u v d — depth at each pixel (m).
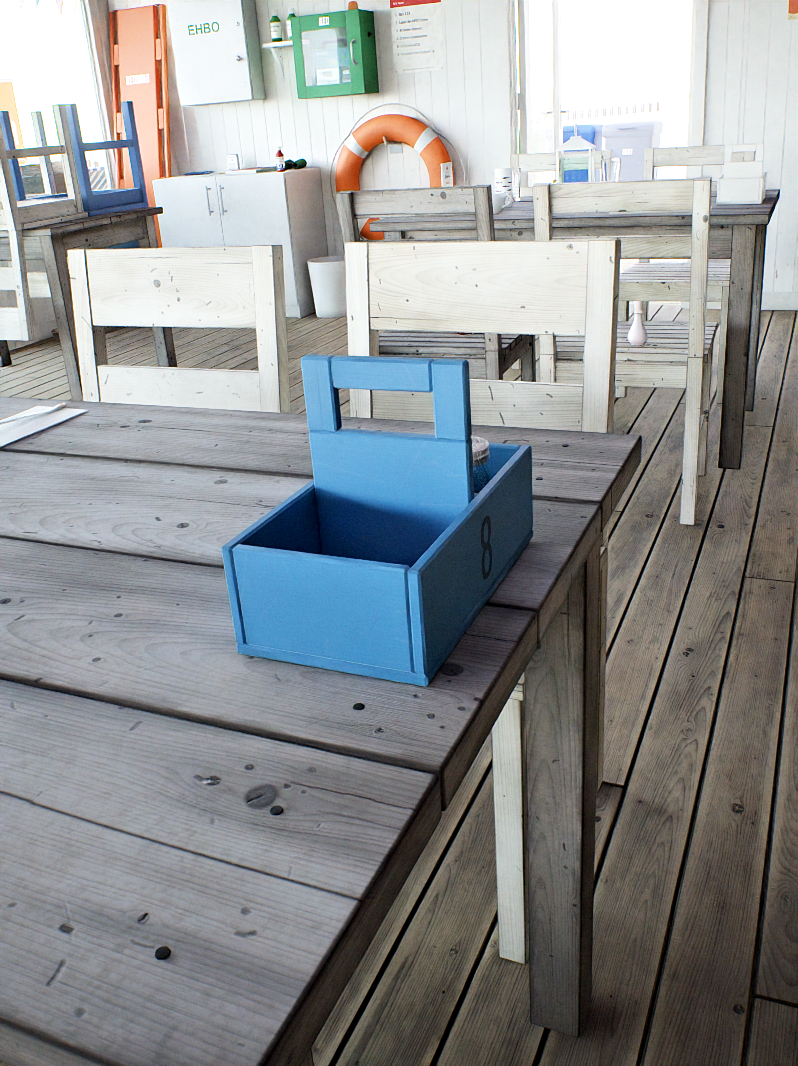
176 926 0.400
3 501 0.896
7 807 0.480
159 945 0.391
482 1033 1.195
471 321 1.416
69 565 0.749
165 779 0.493
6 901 0.419
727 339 2.787
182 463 0.958
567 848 1.064
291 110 5.615
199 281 1.578
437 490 0.621
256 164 5.839
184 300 1.599
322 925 0.396
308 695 0.557
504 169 3.144
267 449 0.980
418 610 0.535
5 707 0.566
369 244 1.451
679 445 3.166
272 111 5.663
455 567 0.578
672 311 5.141
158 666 0.598
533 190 2.320
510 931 1.273
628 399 3.688
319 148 5.641
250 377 1.588
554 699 0.992
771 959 1.265
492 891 1.416
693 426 2.464
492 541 0.641
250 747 0.514
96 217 4.061
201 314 1.593
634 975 1.259
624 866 1.443
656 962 1.275
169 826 0.459
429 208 2.472
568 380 2.542
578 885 1.079
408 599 0.536
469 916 1.375
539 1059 1.176
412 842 0.456
